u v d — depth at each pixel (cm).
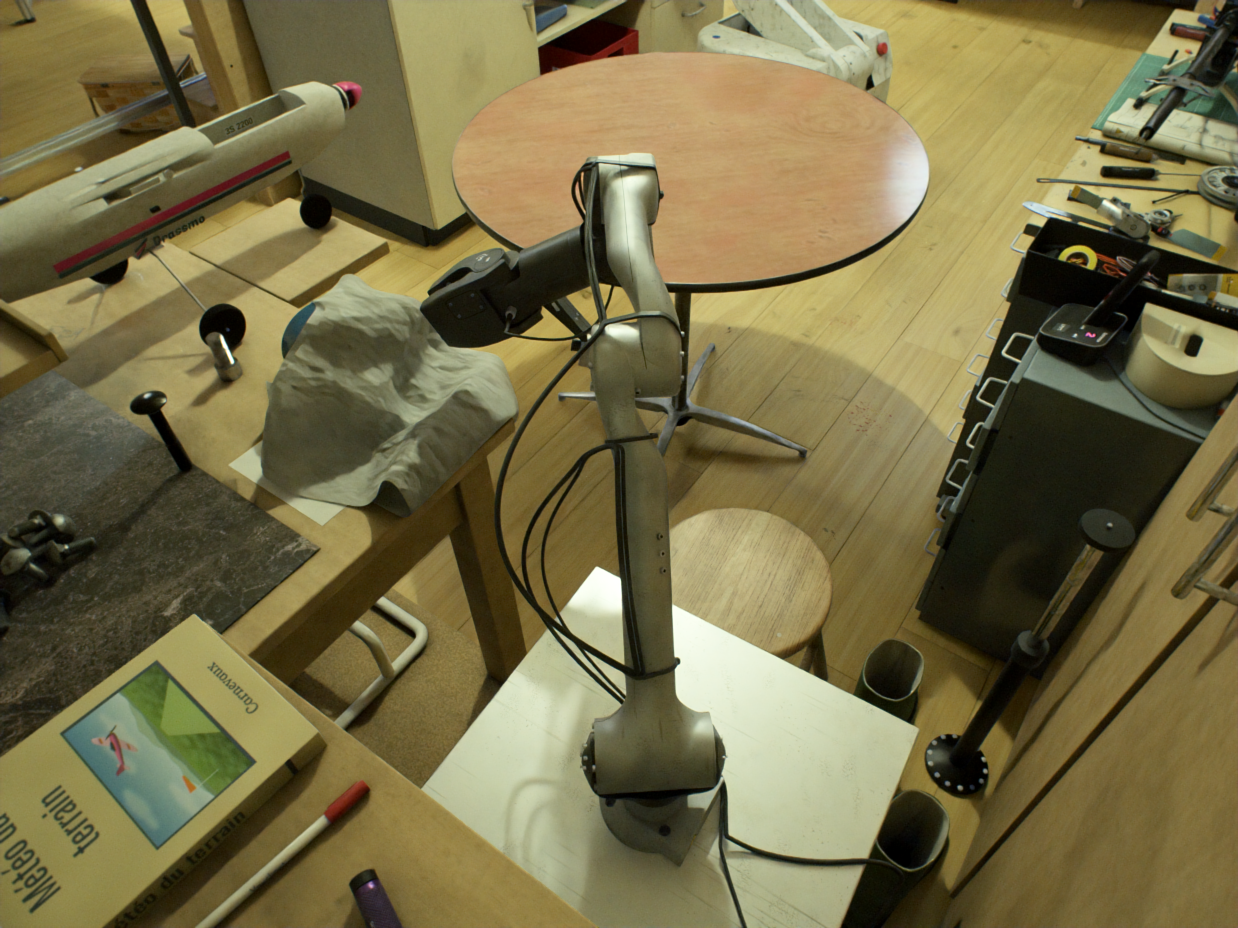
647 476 71.6
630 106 175.8
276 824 61.6
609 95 179.5
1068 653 142.5
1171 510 114.1
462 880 58.9
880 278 264.0
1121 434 125.3
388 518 96.5
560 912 57.5
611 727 74.1
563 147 164.0
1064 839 84.0
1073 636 147.4
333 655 153.9
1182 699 68.7
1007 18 408.5
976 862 125.1
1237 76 187.0
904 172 156.4
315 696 148.4
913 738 87.4
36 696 81.4
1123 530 105.7
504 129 169.3
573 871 78.9
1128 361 128.6
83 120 342.1
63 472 101.3
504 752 86.7
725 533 139.3
